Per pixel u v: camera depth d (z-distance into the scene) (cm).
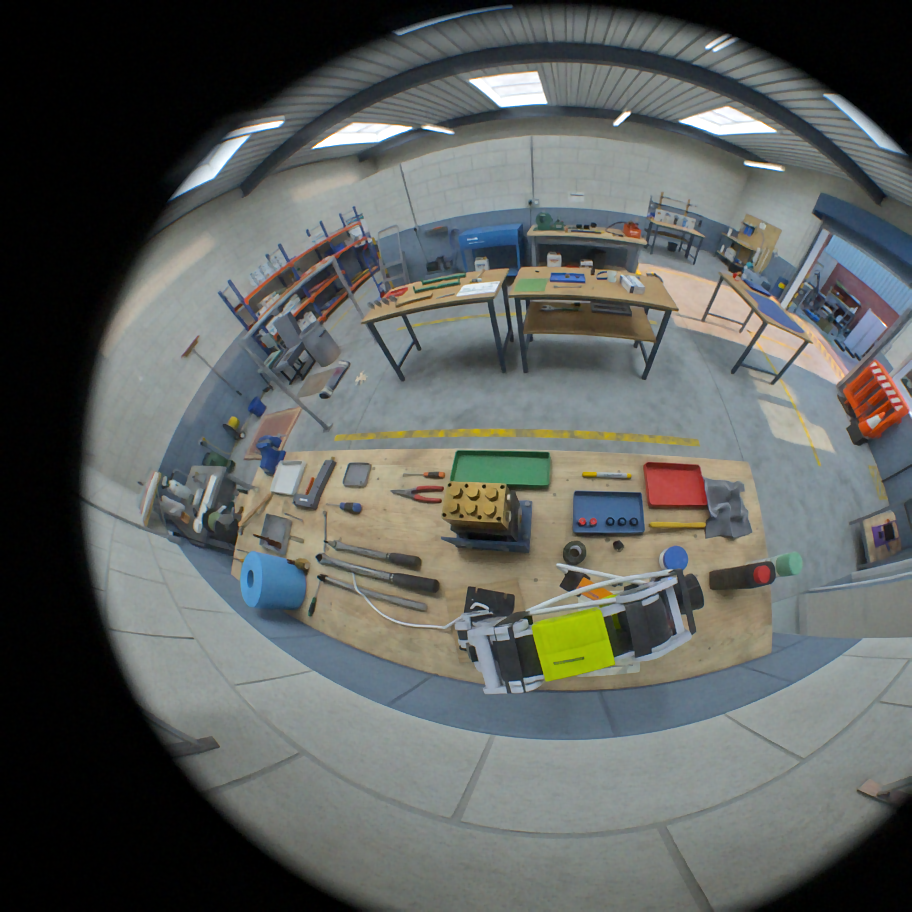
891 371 134.0
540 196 194.0
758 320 301.2
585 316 181.1
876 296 224.8
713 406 203.2
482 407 196.7
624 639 22.8
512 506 56.9
